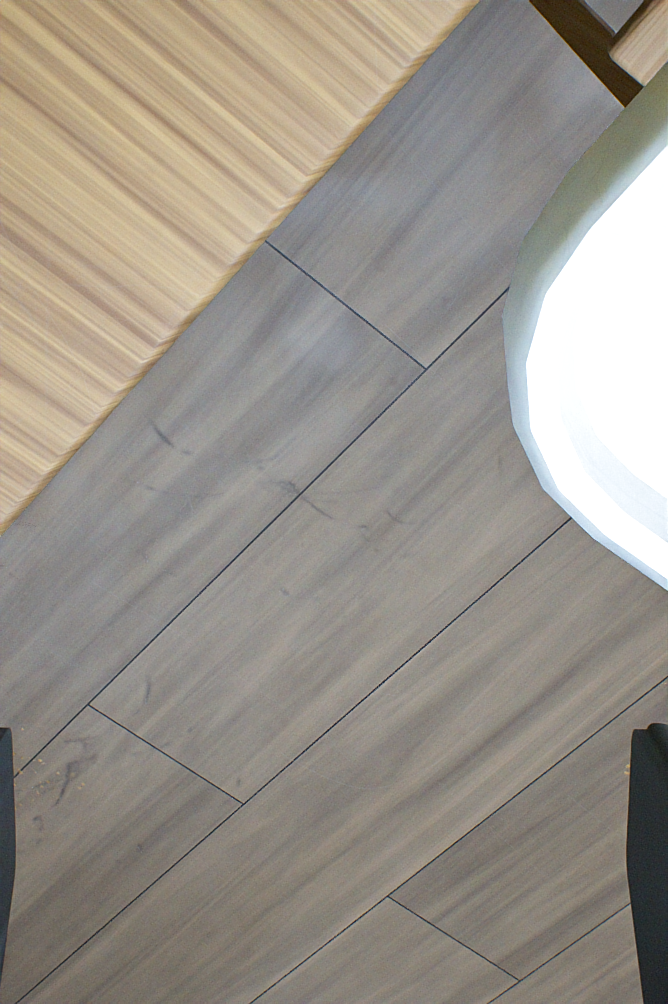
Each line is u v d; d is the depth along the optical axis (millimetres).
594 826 1405
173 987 1544
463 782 1381
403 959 1510
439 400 1171
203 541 1249
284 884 1459
